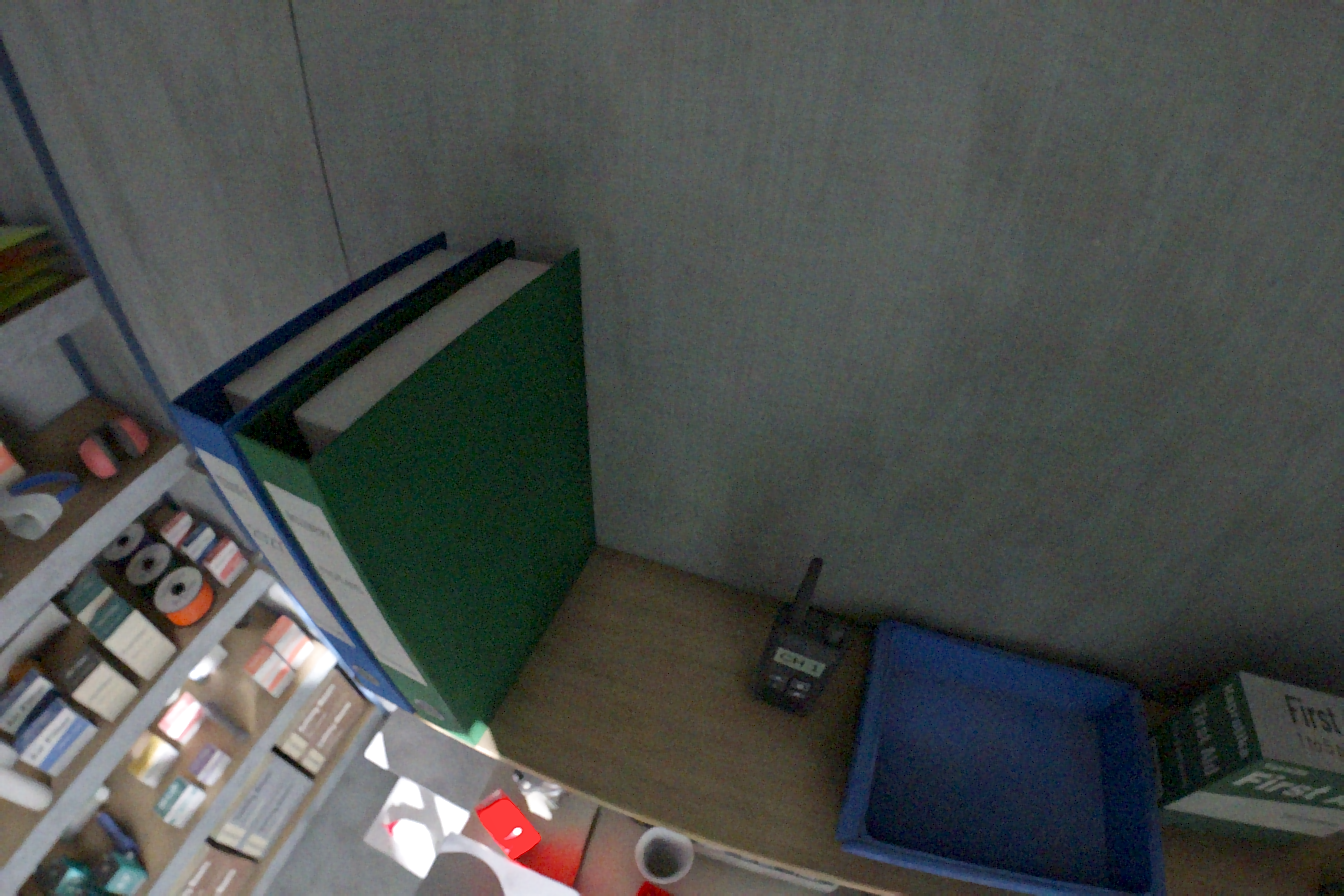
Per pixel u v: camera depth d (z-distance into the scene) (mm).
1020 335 298
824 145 273
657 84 279
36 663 806
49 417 888
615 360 421
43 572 632
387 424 236
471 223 381
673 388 419
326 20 300
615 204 338
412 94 324
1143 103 195
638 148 308
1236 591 337
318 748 1451
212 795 1051
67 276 630
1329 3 131
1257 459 273
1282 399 245
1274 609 330
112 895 814
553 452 415
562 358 384
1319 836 293
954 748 419
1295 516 281
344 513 223
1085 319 275
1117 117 205
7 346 524
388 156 363
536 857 744
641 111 292
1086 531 363
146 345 721
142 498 798
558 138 319
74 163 494
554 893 657
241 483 240
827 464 414
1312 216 185
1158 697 443
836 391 372
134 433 785
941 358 328
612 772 408
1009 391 323
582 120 306
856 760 374
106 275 636
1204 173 201
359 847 1408
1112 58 189
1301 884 293
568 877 726
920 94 237
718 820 383
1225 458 283
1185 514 320
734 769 413
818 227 304
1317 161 170
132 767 993
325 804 1487
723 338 377
